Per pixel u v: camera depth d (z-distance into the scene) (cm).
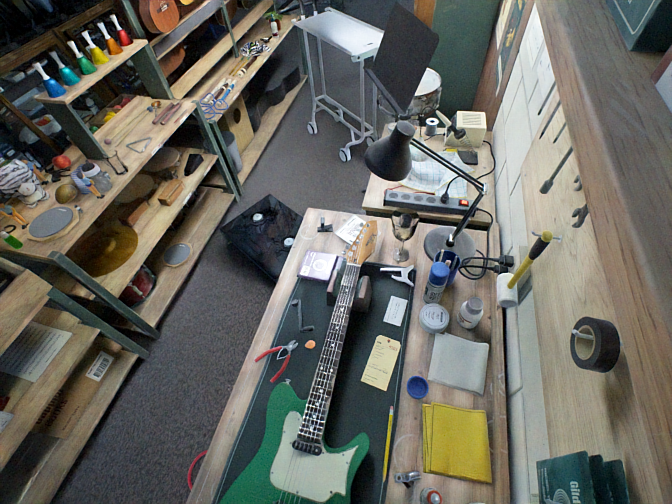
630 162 13.2
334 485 71.4
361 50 209.6
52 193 158.7
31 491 149.4
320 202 259.4
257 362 95.1
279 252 209.1
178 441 165.9
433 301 98.9
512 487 71.4
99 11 316.0
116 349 187.7
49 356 151.2
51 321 162.5
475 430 79.5
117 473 159.7
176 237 235.7
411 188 131.9
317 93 360.2
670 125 14.4
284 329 100.2
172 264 218.7
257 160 297.8
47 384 143.6
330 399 81.3
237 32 270.4
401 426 82.5
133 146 177.3
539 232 70.0
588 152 15.0
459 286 104.6
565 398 49.8
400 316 99.6
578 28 20.6
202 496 77.1
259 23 318.6
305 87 370.2
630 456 35.3
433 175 130.4
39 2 277.7
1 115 267.2
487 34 203.4
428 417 82.7
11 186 138.5
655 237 11.0
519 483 68.3
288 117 336.2
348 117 327.5
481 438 77.8
